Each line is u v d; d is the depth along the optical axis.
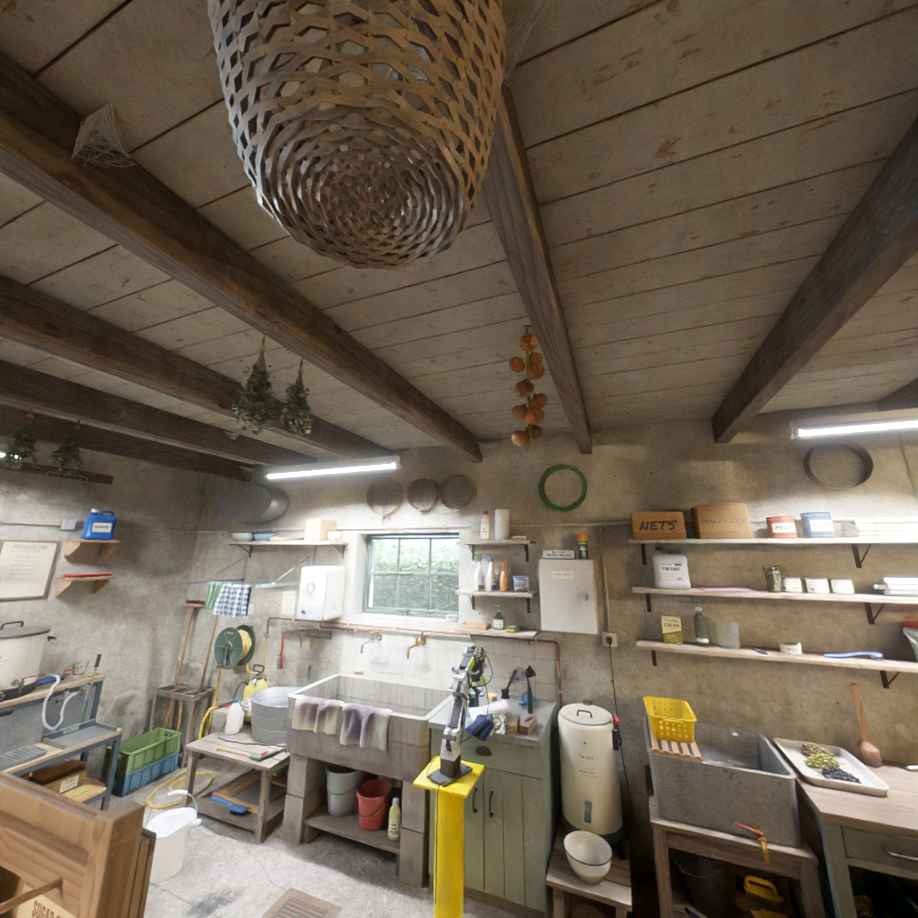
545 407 2.487
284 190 0.417
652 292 1.383
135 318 1.556
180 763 3.376
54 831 0.636
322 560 3.579
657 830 1.859
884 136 0.863
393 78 0.763
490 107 0.424
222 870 2.293
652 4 0.660
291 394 1.481
